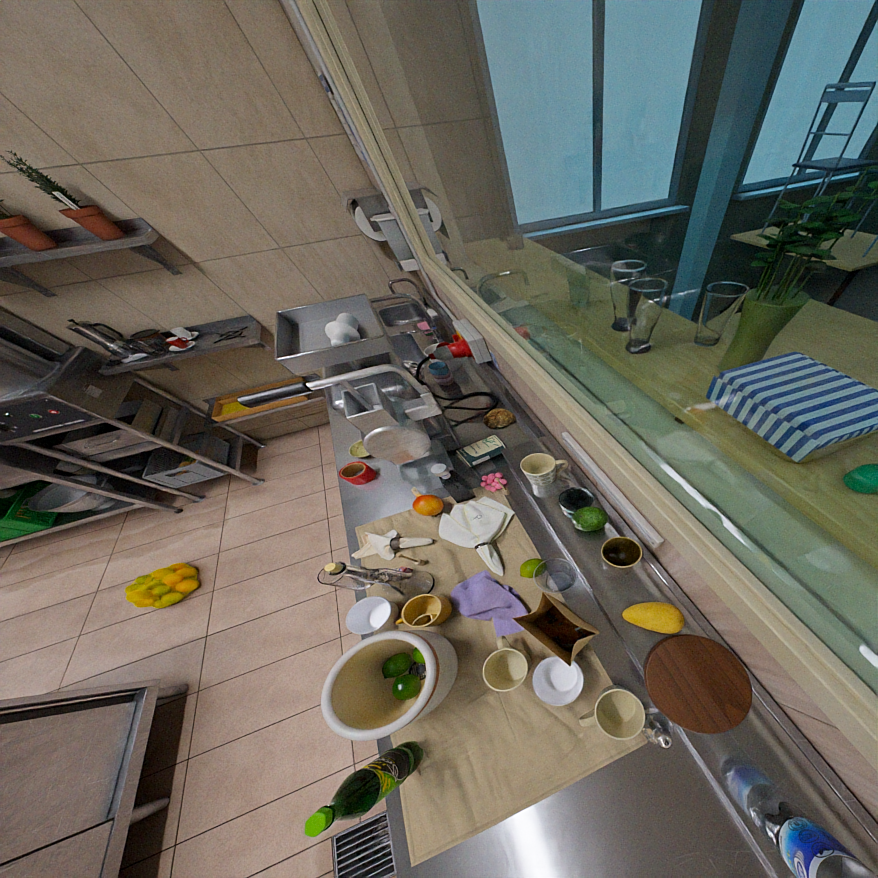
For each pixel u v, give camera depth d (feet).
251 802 3.766
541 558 2.622
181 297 5.146
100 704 3.746
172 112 3.739
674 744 1.839
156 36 3.338
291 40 3.630
